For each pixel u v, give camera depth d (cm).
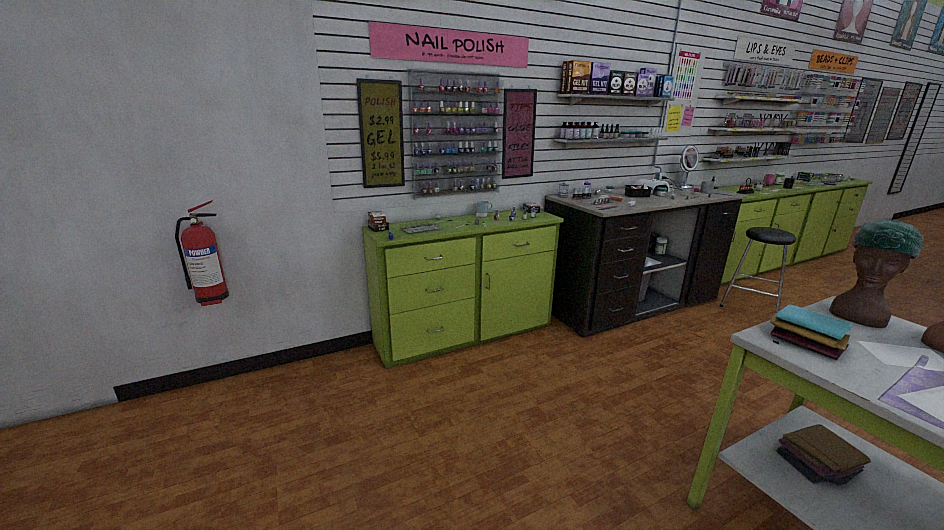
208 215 196.8
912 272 411.3
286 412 211.1
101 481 169.4
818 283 380.9
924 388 109.7
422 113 238.2
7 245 174.3
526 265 268.5
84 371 203.5
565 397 225.7
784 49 366.5
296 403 217.7
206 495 164.9
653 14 288.8
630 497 167.5
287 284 235.8
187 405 214.3
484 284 258.0
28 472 172.2
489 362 255.8
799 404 179.6
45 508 157.0
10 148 164.8
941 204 704.3
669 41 303.6
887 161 544.6
